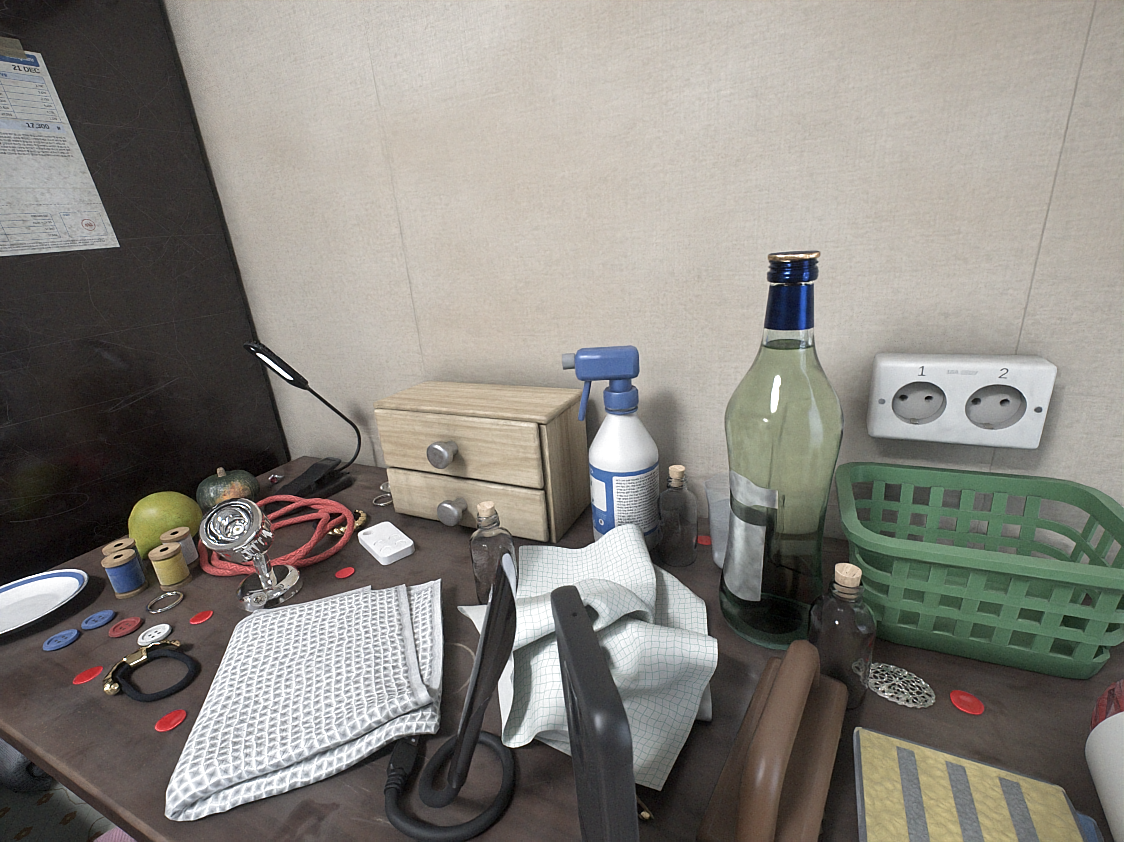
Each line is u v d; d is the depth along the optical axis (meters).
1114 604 0.323
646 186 0.514
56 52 0.605
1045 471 0.452
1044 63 0.372
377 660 0.393
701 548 0.537
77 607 0.522
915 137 0.415
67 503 0.644
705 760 0.322
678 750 0.316
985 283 0.426
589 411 0.627
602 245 0.552
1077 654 0.346
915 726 0.334
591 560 0.497
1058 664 0.354
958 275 0.432
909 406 0.457
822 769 0.277
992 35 0.378
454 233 0.625
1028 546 0.434
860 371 0.487
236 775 0.313
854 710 0.348
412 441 0.591
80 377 0.645
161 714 0.388
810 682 0.287
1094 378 0.417
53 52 0.602
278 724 0.345
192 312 0.754
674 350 0.557
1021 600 0.344
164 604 0.515
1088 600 0.428
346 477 0.749
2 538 0.594
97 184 0.646
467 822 0.290
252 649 0.414
